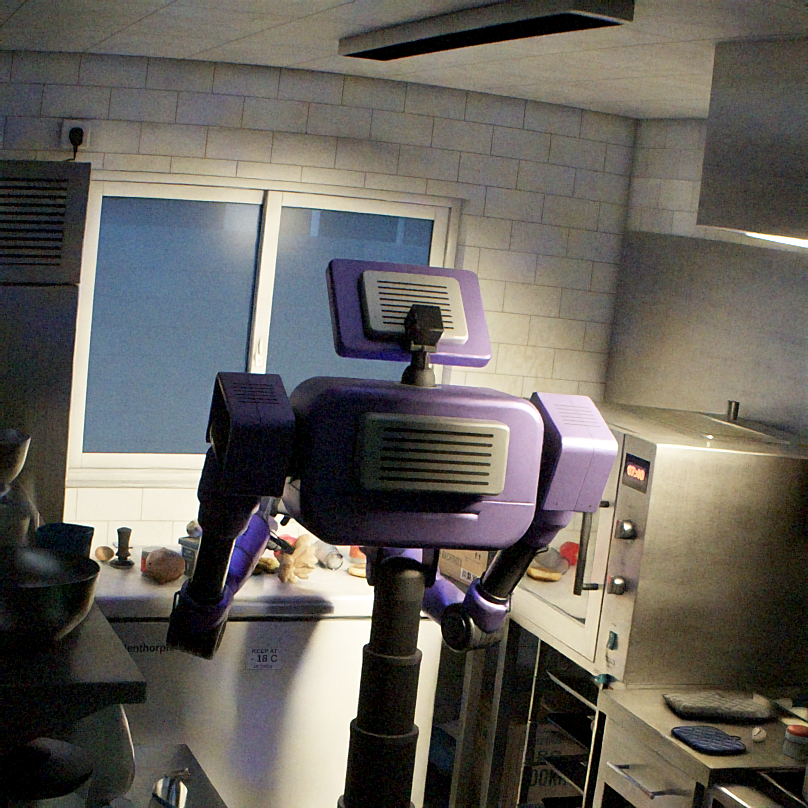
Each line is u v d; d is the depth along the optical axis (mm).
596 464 3147
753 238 4030
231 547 3185
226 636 3982
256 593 3986
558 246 4638
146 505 4501
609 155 4572
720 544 3477
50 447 3615
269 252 4413
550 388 4819
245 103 4121
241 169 4199
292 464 3018
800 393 3894
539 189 4540
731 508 3451
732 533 3478
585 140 4524
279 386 2996
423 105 4306
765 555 3533
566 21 2389
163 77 4006
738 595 3548
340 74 4181
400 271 3139
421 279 3118
